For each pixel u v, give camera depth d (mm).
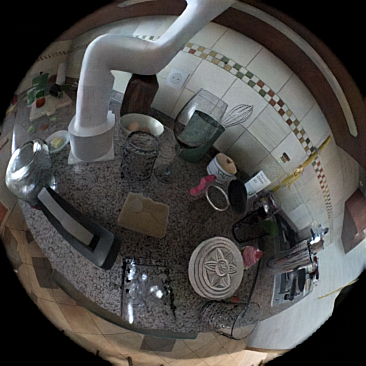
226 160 396
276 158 401
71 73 285
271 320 421
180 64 287
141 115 343
